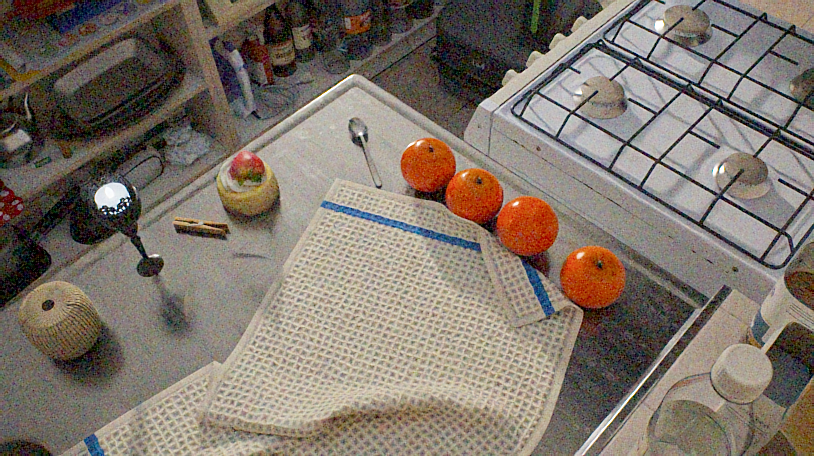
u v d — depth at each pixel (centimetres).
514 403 74.6
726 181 95.1
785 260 87.6
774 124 102.5
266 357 79.1
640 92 108.3
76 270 87.6
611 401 74.7
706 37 114.8
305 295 84.1
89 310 78.3
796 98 105.7
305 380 77.2
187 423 74.6
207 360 79.5
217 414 73.8
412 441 72.6
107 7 161.0
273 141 100.8
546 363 77.5
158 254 89.0
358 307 82.8
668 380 71.6
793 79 108.1
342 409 70.4
